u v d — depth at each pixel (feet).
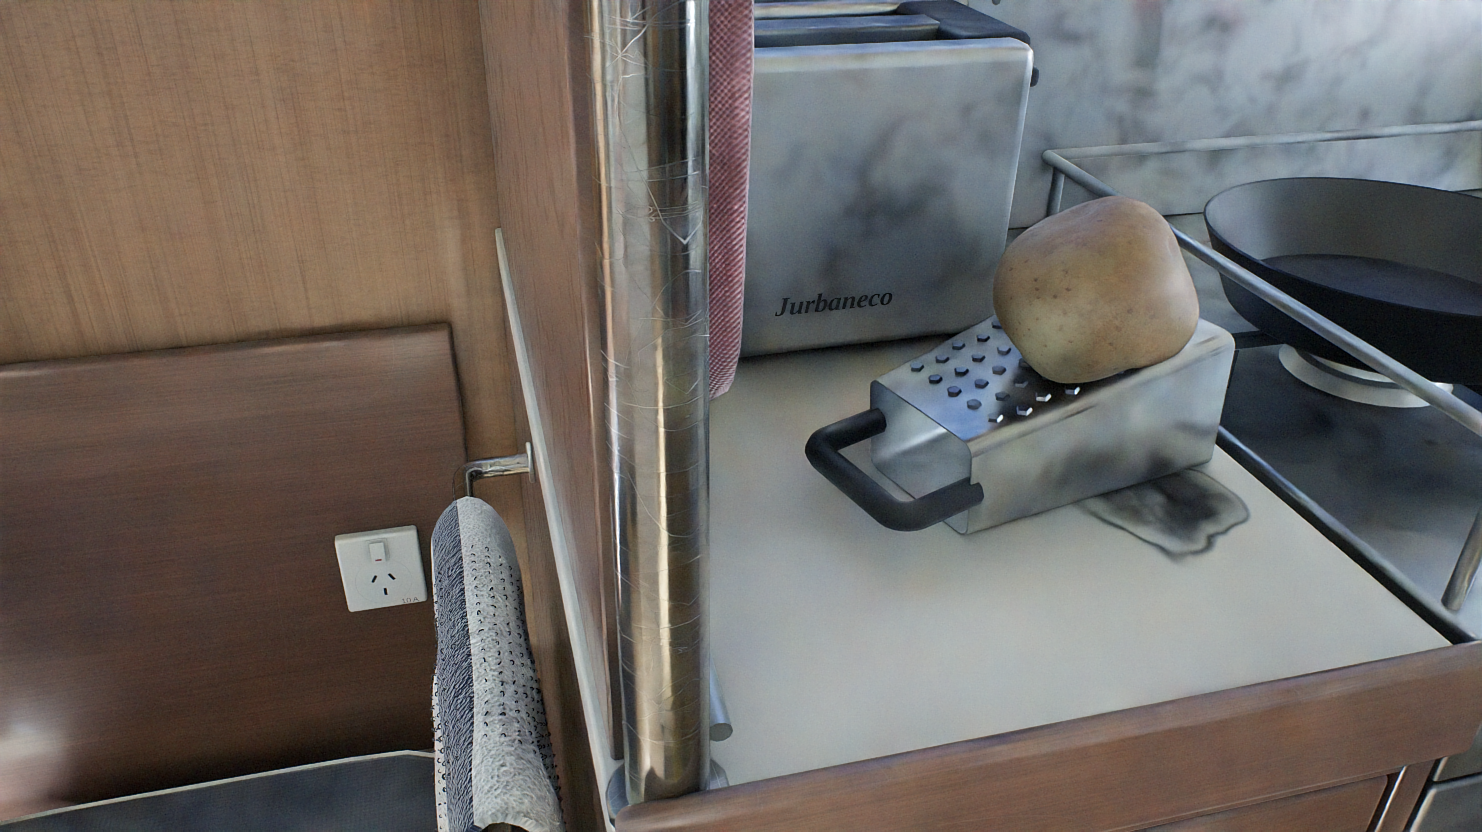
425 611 3.166
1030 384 1.663
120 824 2.827
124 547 2.835
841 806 1.189
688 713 1.110
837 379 2.077
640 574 1.017
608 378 0.934
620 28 0.775
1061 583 1.566
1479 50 2.847
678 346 0.902
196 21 2.357
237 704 3.161
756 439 1.889
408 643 3.206
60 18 2.292
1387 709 1.358
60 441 2.658
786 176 1.906
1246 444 1.896
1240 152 2.818
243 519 2.881
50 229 2.486
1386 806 1.554
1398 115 2.883
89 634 2.933
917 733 1.320
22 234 2.477
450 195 2.672
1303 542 1.657
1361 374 2.044
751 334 2.044
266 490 2.857
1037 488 1.663
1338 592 1.557
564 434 1.388
